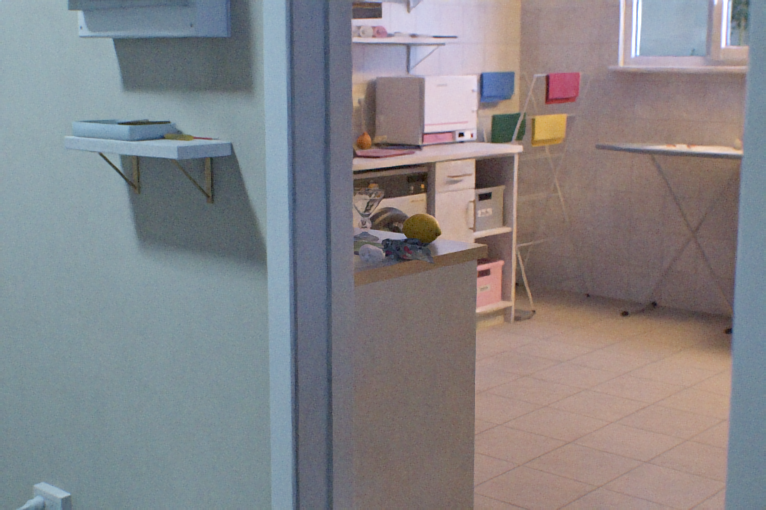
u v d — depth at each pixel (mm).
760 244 1515
